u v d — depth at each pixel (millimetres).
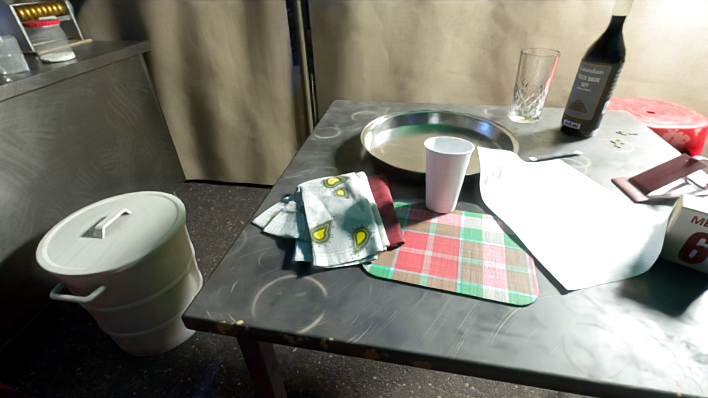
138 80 1526
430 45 1413
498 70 1433
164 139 1715
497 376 337
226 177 1997
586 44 1317
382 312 386
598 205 537
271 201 573
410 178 599
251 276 437
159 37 1583
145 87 1569
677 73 1327
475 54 1420
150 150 1626
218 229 1702
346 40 1452
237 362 1130
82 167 1289
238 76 1652
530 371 328
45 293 1184
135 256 926
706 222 395
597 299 393
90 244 964
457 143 521
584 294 399
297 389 1053
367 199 517
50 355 1169
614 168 630
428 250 463
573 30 1299
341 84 1565
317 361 1125
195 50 1601
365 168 655
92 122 1317
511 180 594
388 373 1086
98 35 1631
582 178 604
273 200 575
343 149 724
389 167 613
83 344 1200
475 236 484
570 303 389
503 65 1418
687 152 1058
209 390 1058
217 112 1762
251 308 396
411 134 768
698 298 390
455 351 346
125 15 1559
